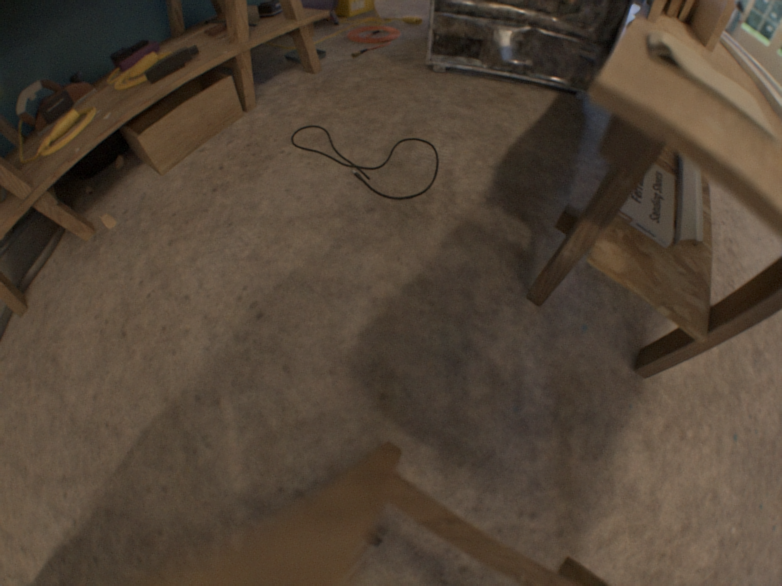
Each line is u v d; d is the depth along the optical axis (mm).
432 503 301
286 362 599
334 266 706
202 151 933
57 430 482
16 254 742
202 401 553
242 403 556
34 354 567
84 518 396
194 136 906
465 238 746
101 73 913
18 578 259
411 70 1186
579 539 424
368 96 1068
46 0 510
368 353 611
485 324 640
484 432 536
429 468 507
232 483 481
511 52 1025
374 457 299
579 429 529
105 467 462
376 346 618
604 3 758
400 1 1845
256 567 54
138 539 400
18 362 550
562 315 649
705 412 517
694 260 452
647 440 505
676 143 158
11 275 696
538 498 471
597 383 572
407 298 669
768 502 369
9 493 370
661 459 481
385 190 821
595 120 1058
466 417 551
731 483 422
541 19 887
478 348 616
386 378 587
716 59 323
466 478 496
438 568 417
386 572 415
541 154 917
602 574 381
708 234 487
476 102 1060
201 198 821
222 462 499
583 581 326
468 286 683
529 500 471
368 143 921
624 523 427
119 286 678
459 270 703
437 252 726
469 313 653
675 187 551
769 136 175
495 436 532
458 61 1111
